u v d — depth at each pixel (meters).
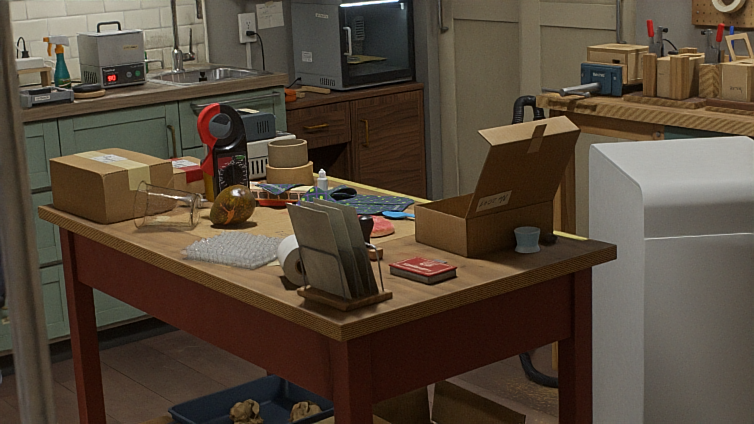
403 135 5.097
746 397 2.617
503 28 4.802
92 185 2.487
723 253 2.540
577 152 4.560
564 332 2.181
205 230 2.393
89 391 2.731
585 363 2.214
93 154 2.648
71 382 4.026
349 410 1.894
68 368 4.153
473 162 5.082
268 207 2.556
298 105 4.751
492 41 4.864
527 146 2.074
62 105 3.982
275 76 4.462
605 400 2.977
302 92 4.998
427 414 2.535
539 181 2.158
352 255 1.880
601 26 4.351
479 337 2.053
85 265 2.624
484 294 1.988
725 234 2.532
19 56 4.463
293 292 1.981
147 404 3.815
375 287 1.920
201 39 4.907
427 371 1.993
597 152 2.918
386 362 1.936
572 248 2.158
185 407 2.878
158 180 2.528
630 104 3.495
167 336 4.424
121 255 2.472
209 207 2.582
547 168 2.146
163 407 3.786
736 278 2.554
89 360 2.719
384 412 2.472
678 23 4.061
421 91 5.121
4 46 0.863
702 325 2.574
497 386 3.832
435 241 2.194
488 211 2.131
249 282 2.045
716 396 2.613
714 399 2.614
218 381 3.977
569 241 2.203
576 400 2.215
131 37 4.303
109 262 2.524
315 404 2.868
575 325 2.182
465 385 3.851
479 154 5.044
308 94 4.937
